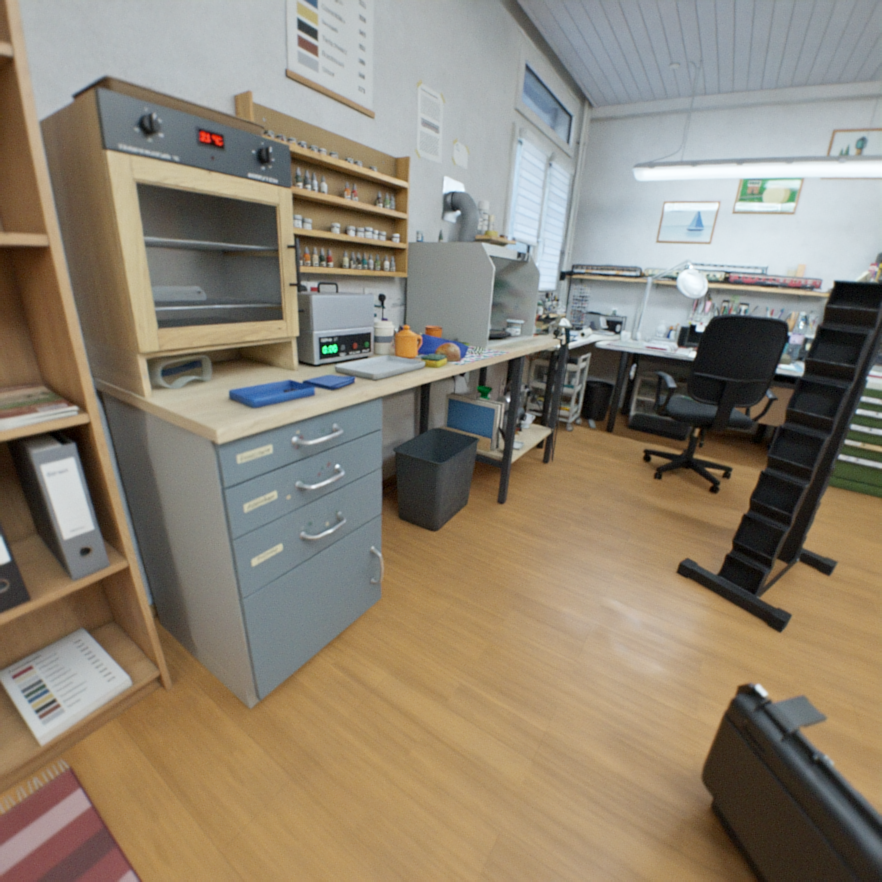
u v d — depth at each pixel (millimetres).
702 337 2282
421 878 825
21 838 813
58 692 1019
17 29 624
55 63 887
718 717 1191
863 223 2852
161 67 1059
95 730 1048
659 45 2471
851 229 2897
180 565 1123
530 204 2999
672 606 1627
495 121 2441
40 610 1115
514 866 852
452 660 1346
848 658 1404
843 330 1402
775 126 2964
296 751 1050
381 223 1877
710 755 851
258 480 919
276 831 885
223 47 1168
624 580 1764
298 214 1517
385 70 1679
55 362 904
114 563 987
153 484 1068
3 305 913
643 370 3964
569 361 3516
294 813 920
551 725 1155
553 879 832
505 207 2795
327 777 998
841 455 2698
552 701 1225
